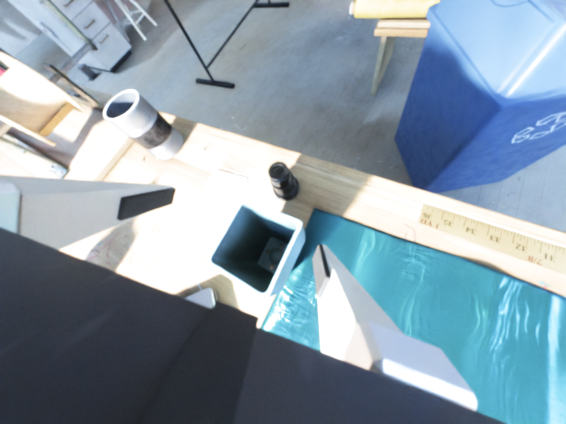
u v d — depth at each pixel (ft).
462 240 0.854
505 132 2.235
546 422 0.623
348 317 0.173
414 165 3.698
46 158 1.444
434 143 2.956
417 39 5.384
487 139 2.318
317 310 0.875
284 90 5.796
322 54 6.005
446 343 0.742
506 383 0.672
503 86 1.779
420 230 0.904
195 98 6.588
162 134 1.287
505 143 2.447
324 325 0.215
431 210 0.925
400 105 4.736
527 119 2.071
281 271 0.686
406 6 3.435
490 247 0.824
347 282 0.227
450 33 2.206
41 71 10.280
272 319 0.901
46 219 0.177
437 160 2.961
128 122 1.126
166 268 1.118
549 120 2.124
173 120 1.587
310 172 1.140
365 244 0.931
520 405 0.648
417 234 0.901
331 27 6.382
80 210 0.204
